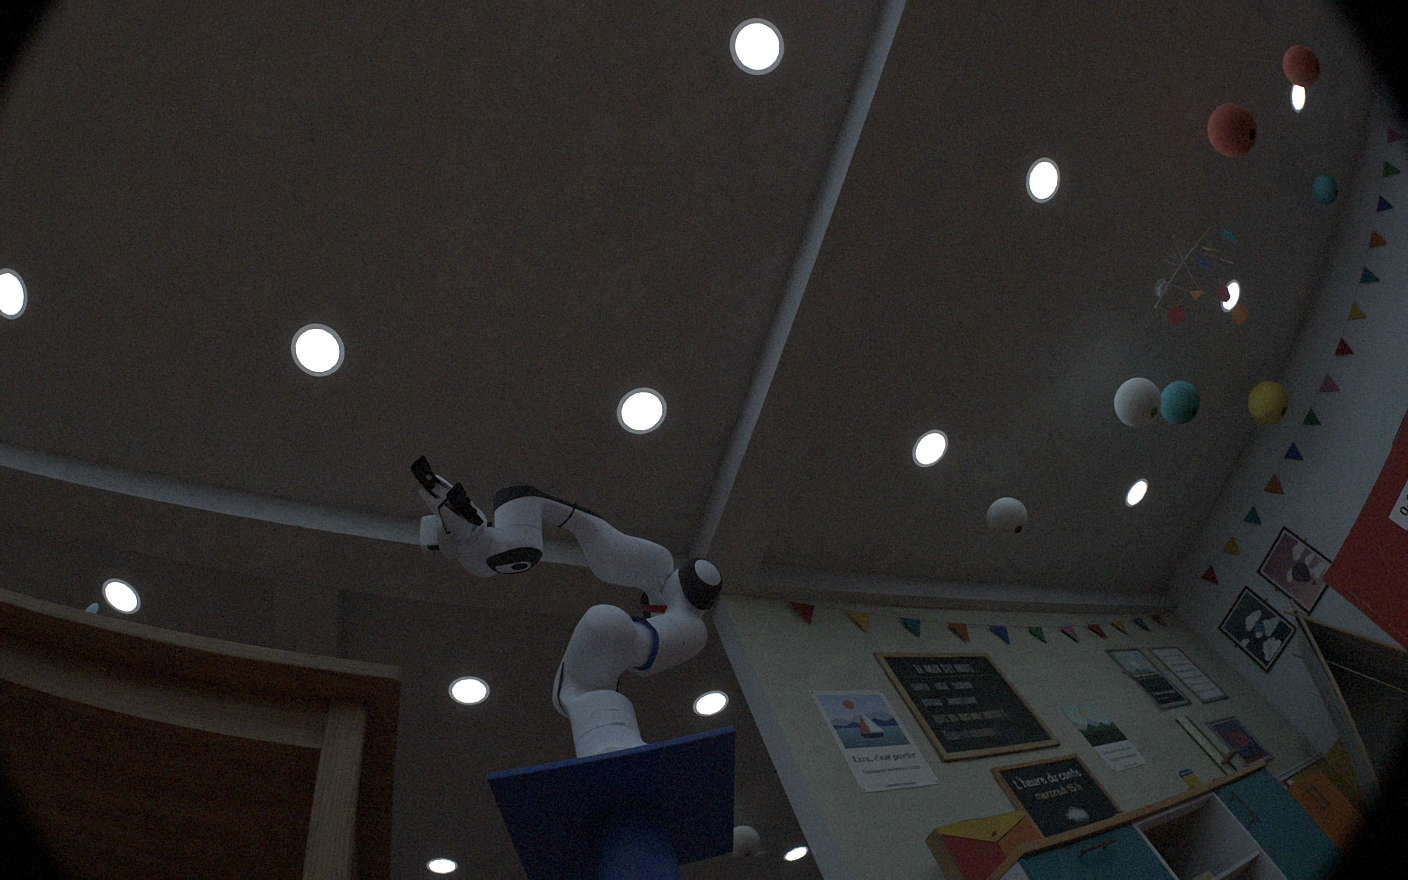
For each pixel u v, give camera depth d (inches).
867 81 99.32
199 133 80.97
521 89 91.77
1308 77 99.87
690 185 104.51
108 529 94.16
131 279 86.35
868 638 133.30
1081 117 115.32
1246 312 122.40
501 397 112.05
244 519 100.77
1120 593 185.34
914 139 101.82
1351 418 143.70
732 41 95.69
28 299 81.10
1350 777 120.19
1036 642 150.77
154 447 98.51
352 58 83.29
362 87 85.52
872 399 131.33
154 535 97.19
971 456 145.02
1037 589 170.70
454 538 48.30
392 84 86.55
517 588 120.27
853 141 101.00
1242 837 69.11
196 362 95.12
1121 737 122.60
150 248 85.49
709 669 153.16
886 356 127.80
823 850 86.09
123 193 80.57
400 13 82.36
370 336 101.76
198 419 99.02
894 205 106.10
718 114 100.51
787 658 119.97
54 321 84.25
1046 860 60.83
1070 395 145.43
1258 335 157.32
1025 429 146.02
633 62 93.95
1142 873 60.49
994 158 114.99
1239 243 140.64
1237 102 122.42
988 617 155.56
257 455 104.63
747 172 105.77
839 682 117.71
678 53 94.88
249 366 98.08
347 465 109.90
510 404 113.01
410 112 89.02
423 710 137.99
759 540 129.38
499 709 143.01
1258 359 161.66
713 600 56.75
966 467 146.05
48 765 26.40
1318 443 153.31
